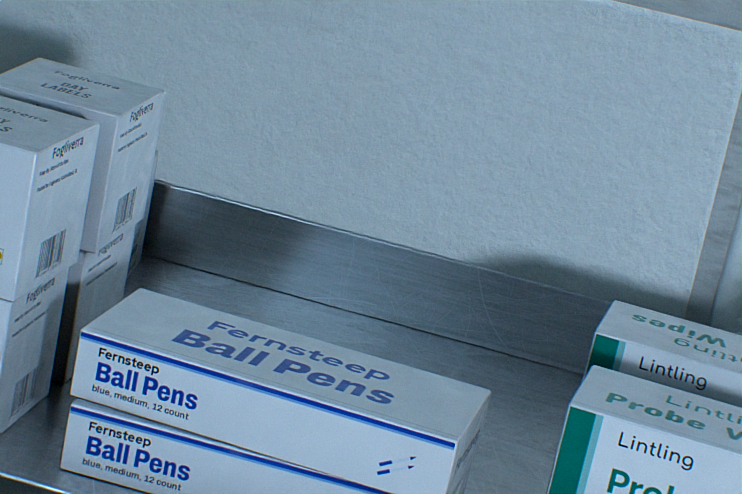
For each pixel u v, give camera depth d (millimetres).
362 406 722
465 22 940
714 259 942
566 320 960
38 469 746
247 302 968
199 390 731
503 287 963
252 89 974
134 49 983
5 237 732
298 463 728
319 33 959
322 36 959
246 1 963
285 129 975
